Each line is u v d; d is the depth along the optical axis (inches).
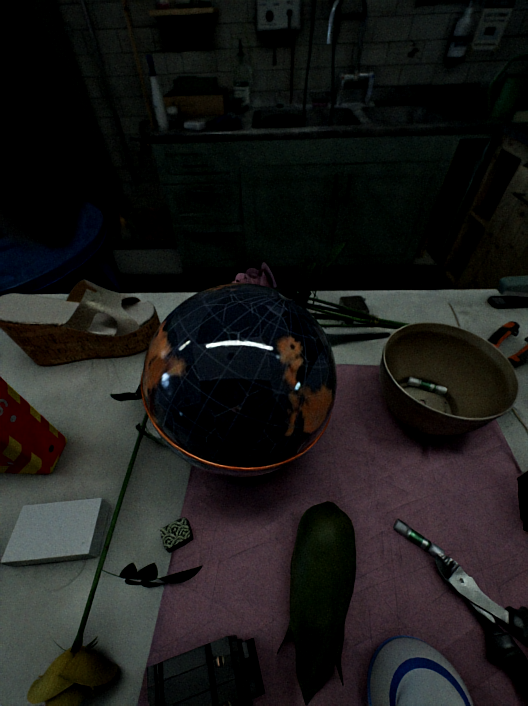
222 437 9.52
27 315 19.42
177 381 9.61
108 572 12.66
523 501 14.81
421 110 73.32
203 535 14.56
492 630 11.58
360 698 10.96
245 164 65.69
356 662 11.57
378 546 14.04
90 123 79.01
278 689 11.17
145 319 21.56
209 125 65.94
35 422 15.60
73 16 67.46
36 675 11.62
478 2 64.52
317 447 17.32
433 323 17.77
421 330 18.09
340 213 72.84
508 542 13.99
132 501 15.70
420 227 74.84
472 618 12.29
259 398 9.26
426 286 83.53
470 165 67.40
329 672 10.42
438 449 17.02
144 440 17.96
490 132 60.48
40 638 12.31
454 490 15.56
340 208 71.98
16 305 19.76
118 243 83.68
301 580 11.54
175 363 9.74
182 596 13.05
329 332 23.49
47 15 63.94
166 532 14.16
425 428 15.49
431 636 11.98
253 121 69.36
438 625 12.19
